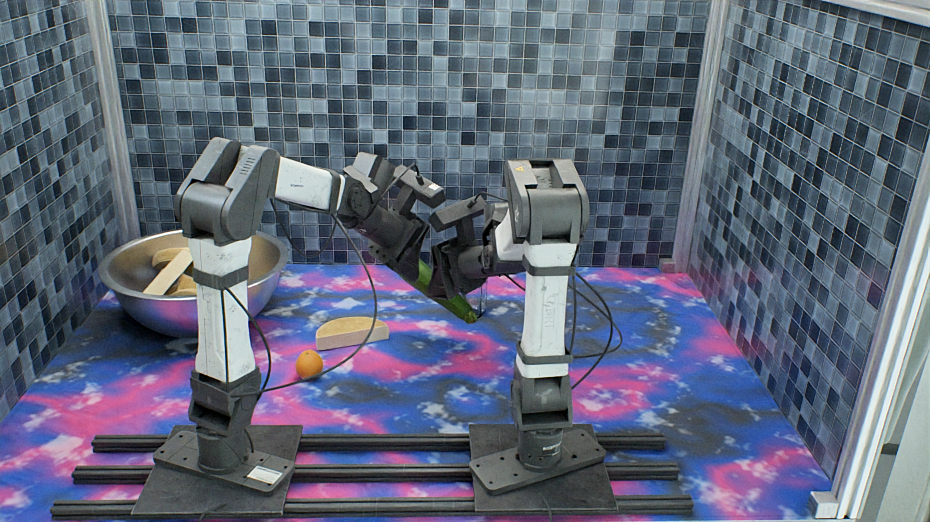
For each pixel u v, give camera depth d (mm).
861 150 1126
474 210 1412
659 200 1825
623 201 1821
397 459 1213
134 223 1748
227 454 1105
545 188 1111
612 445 1250
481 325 1607
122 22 1601
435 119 1718
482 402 1359
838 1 1135
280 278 1770
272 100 1682
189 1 1591
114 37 1612
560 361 1101
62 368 1407
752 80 1504
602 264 1885
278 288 1725
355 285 1752
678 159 1787
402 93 1691
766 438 1296
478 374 1440
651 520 1112
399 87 1685
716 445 1274
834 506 1120
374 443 1220
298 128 1710
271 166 1025
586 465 1173
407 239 1349
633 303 1722
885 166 1066
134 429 1256
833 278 1199
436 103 1704
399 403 1348
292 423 1286
